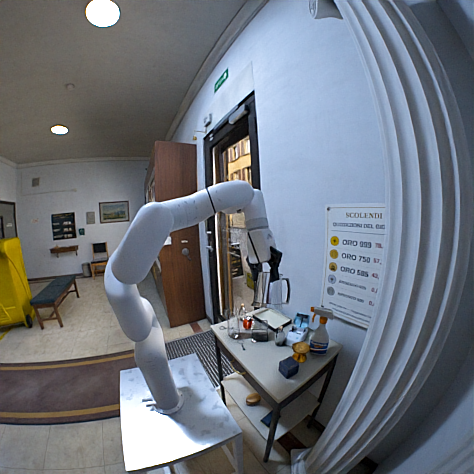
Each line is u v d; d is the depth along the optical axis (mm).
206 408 458
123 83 1542
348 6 192
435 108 155
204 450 306
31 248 2991
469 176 155
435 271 192
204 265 2125
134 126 2697
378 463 320
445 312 187
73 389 855
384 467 244
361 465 374
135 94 1822
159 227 353
